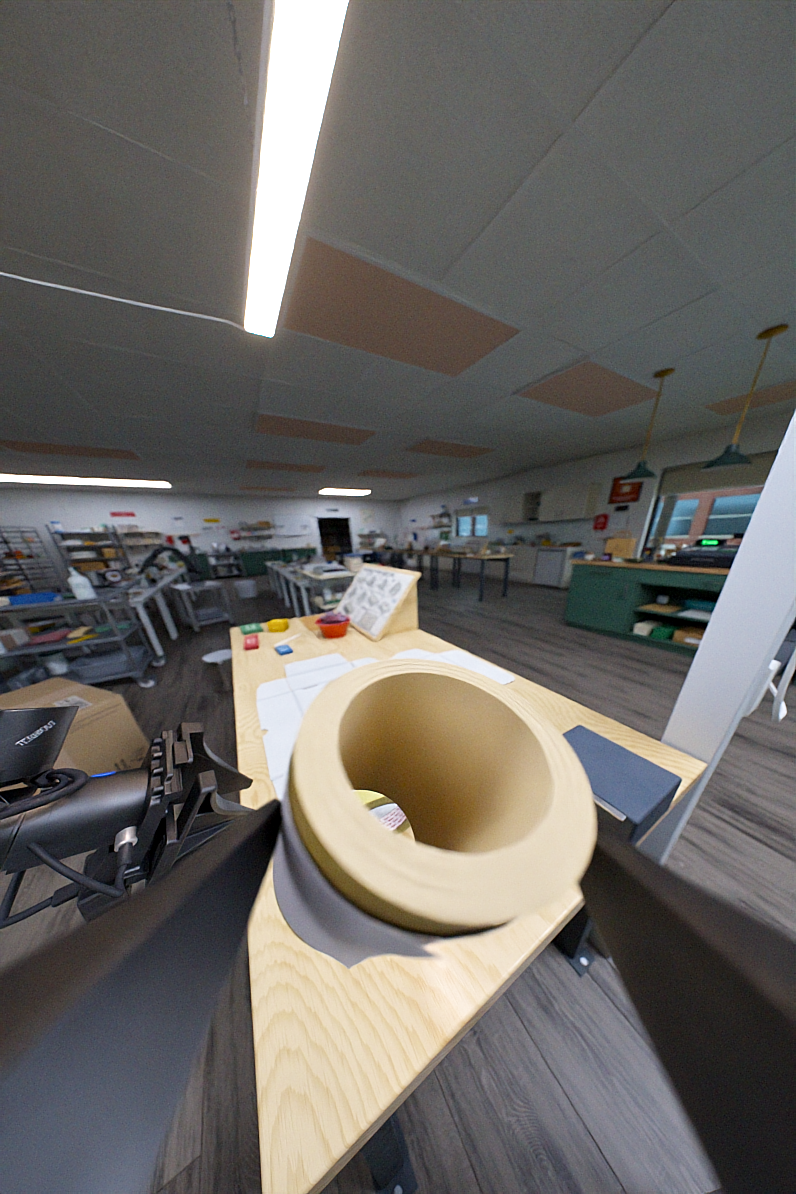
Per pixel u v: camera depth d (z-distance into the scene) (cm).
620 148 86.6
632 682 190.3
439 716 10.1
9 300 133.6
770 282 136.7
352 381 213.2
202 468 459.2
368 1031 20.5
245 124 79.1
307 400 240.8
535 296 140.6
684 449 370.3
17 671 235.9
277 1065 19.3
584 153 87.3
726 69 72.2
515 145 85.2
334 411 263.1
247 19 63.1
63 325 149.8
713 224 109.4
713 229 111.3
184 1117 51.4
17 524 586.2
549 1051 56.8
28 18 62.1
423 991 22.2
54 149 83.0
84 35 64.5
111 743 115.5
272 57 35.8
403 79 72.2
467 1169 46.5
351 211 101.2
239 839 5.4
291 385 215.6
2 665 236.6
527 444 384.5
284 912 9.0
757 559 34.2
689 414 297.4
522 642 263.7
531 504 555.9
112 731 115.5
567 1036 58.4
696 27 65.9
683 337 174.9
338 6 32.2
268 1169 16.1
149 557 282.5
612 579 252.5
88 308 139.5
